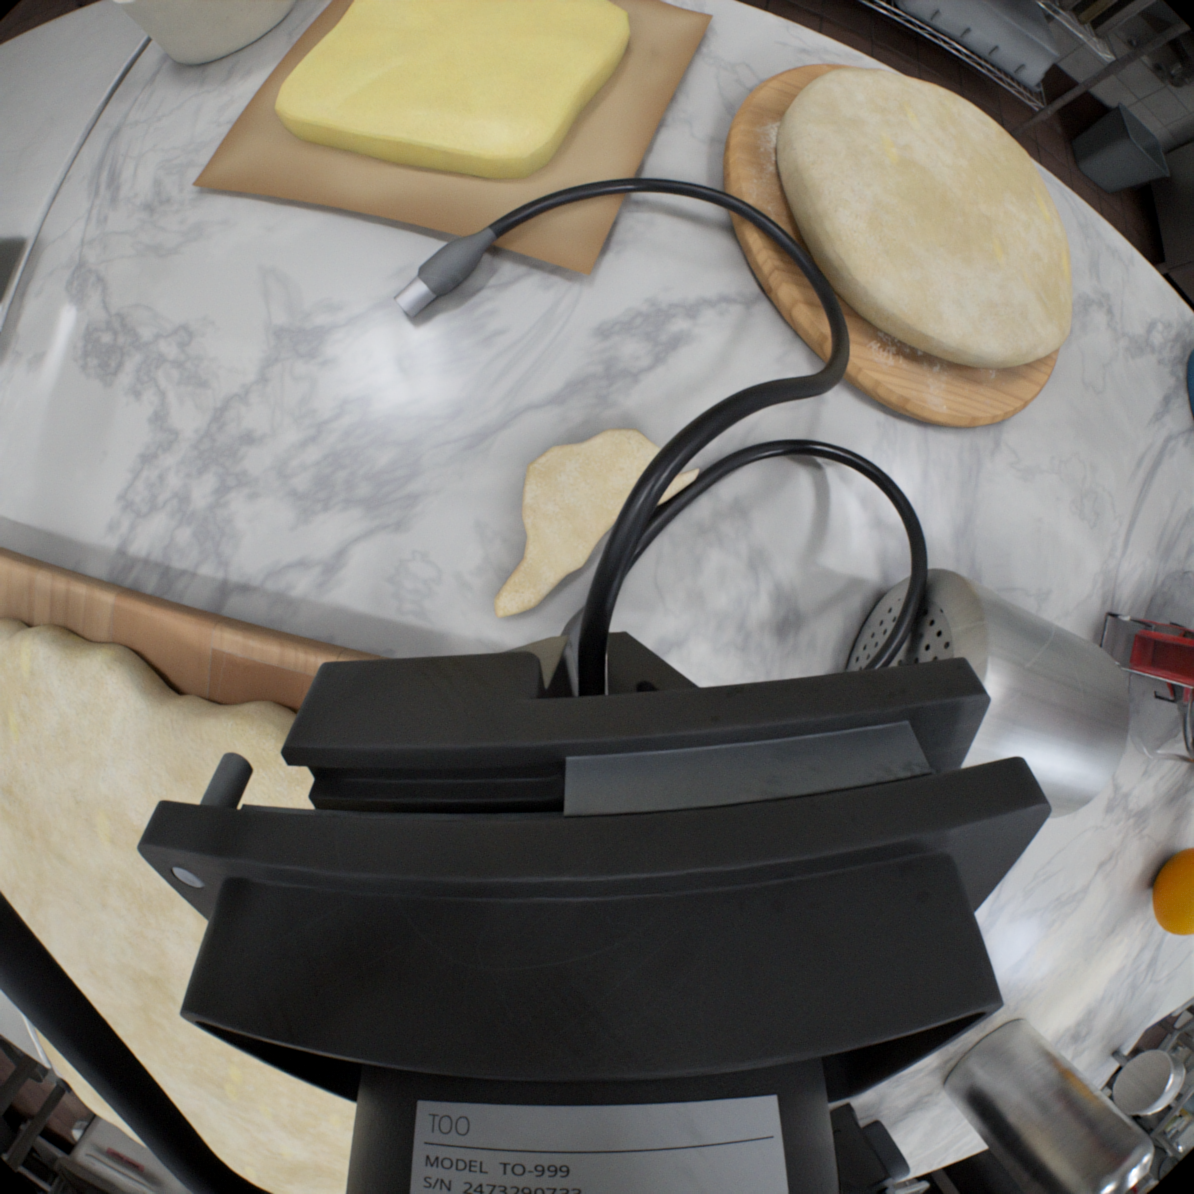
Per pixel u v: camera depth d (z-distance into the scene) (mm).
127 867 143
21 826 136
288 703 168
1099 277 205
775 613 199
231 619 173
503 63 147
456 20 142
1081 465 211
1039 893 234
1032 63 813
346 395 176
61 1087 804
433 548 184
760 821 53
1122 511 217
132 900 144
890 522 201
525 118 151
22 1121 1031
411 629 186
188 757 143
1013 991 243
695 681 198
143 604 160
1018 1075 201
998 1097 199
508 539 187
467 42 144
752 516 195
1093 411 210
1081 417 209
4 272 147
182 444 171
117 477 168
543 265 179
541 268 179
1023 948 239
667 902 51
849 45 1038
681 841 52
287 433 175
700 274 185
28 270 150
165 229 160
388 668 77
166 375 167
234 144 155
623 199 179
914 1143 257
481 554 186
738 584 196
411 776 73
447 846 54
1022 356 167
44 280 152
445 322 178
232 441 173
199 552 175
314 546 180
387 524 182
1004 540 208
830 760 61
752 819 53
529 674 74
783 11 1011
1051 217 159
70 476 165
